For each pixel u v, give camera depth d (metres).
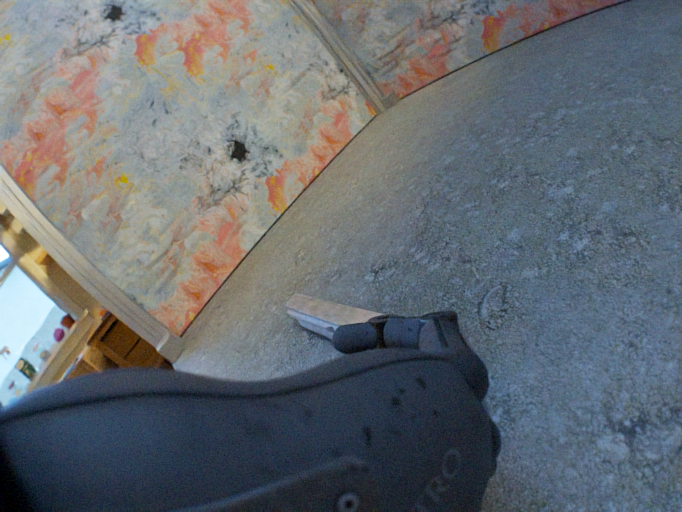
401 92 0.826
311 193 0.665
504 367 0.134
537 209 0.192
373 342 0.108
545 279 0.152
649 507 0.053
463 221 0.241
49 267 1.317
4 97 0.330
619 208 0.143
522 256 0.175
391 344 0.104
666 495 0.051
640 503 0.056
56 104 0.402
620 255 0.126
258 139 0.664
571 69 0.299
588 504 0.069
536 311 0.143
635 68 0.210
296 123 0.725
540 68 0.364
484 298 0.173
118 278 0.483
